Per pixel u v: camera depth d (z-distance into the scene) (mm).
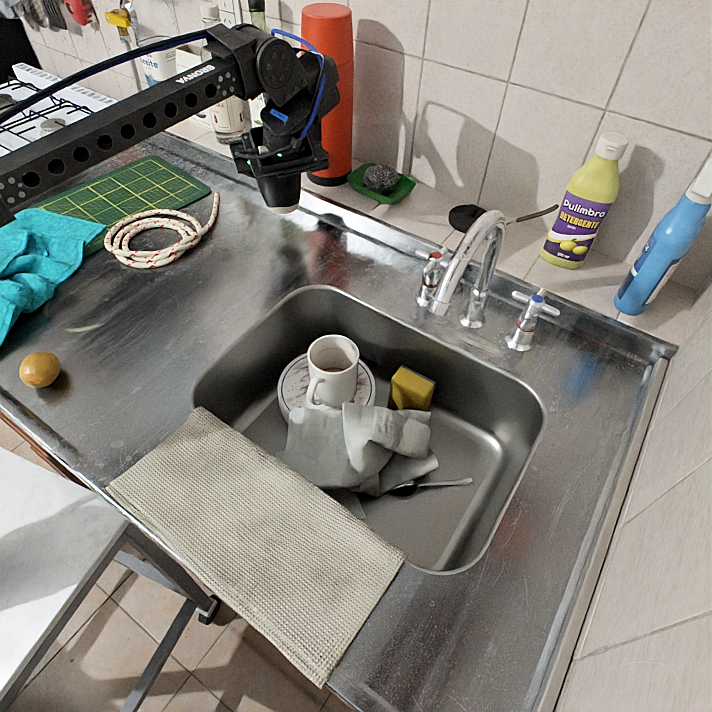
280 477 581
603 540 535
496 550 546
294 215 943
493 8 689
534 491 593
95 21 1188
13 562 675
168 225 897
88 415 640
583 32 647
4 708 597
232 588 499
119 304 773
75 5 1132
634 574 428
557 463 618
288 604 496
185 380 682
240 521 553
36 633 620
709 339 577
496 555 542
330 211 917
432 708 450
